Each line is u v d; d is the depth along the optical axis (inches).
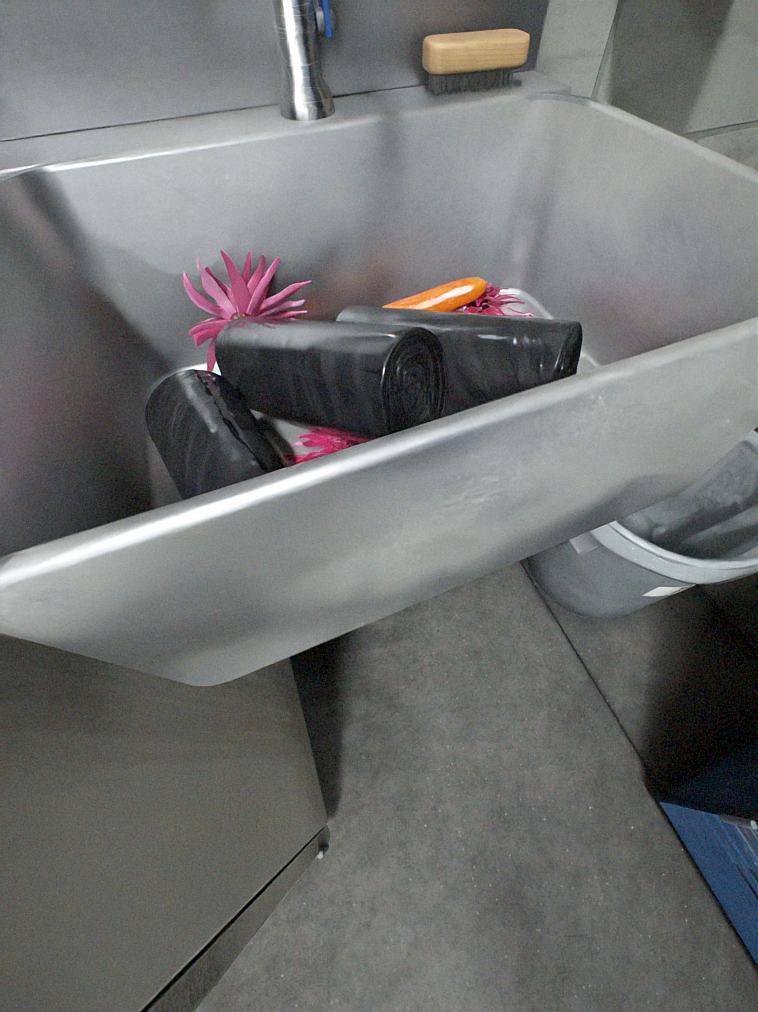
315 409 11.58
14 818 7.24
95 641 6.51
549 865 29.38
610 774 32.30
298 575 7.41
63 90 11.94
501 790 31.80
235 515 5.25
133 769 10.75
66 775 8.63
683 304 13.17
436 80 14.09
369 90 14.60
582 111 14.23
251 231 14.29
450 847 29.97
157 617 6.61
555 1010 25.64
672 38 17.46
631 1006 25.70
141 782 10.88
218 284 14.80
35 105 11.96
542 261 18.55
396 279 17.91
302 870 20.72
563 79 17.09
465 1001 25.88
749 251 11.02
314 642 11.21
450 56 13.36
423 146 14.26
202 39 12.19
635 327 15.13
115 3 11.11
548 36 15.74
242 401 13.07
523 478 7.87
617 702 35.08
